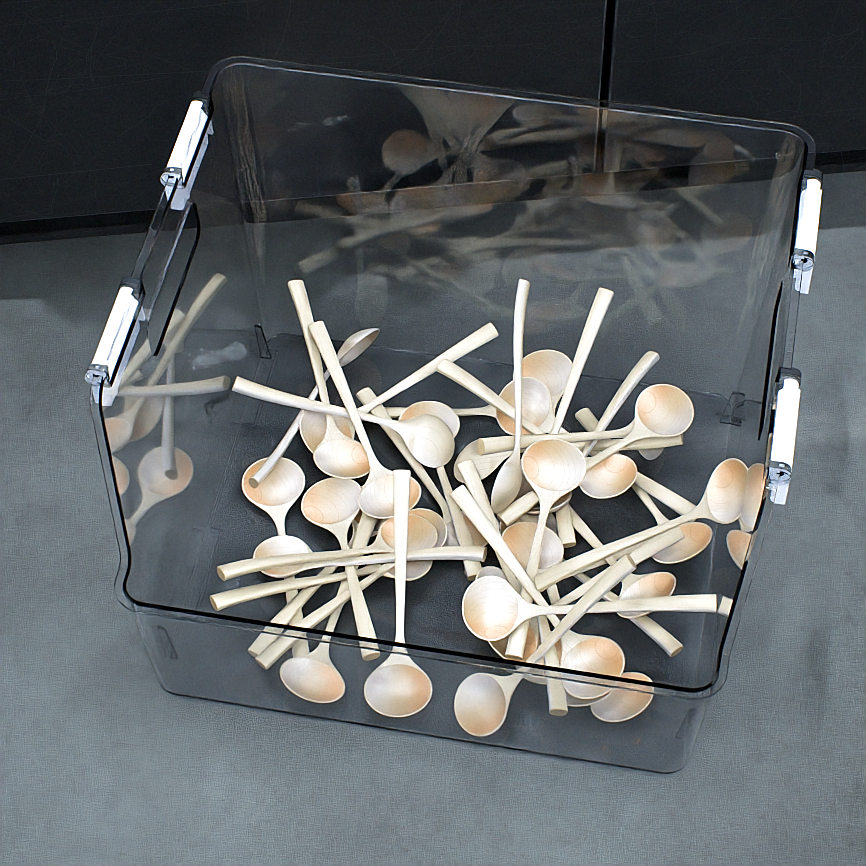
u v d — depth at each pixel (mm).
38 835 1373
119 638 1467
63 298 1664
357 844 1367
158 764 1405
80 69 1480
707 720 1423
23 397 1601
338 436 1536
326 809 1383
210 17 1458
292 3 1456
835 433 1575
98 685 1443
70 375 1615
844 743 1411
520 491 1498
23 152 1533
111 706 1433
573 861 1359
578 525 1491
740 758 1405
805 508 1532
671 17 1504
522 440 1482
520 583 1454
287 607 1453
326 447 1530
